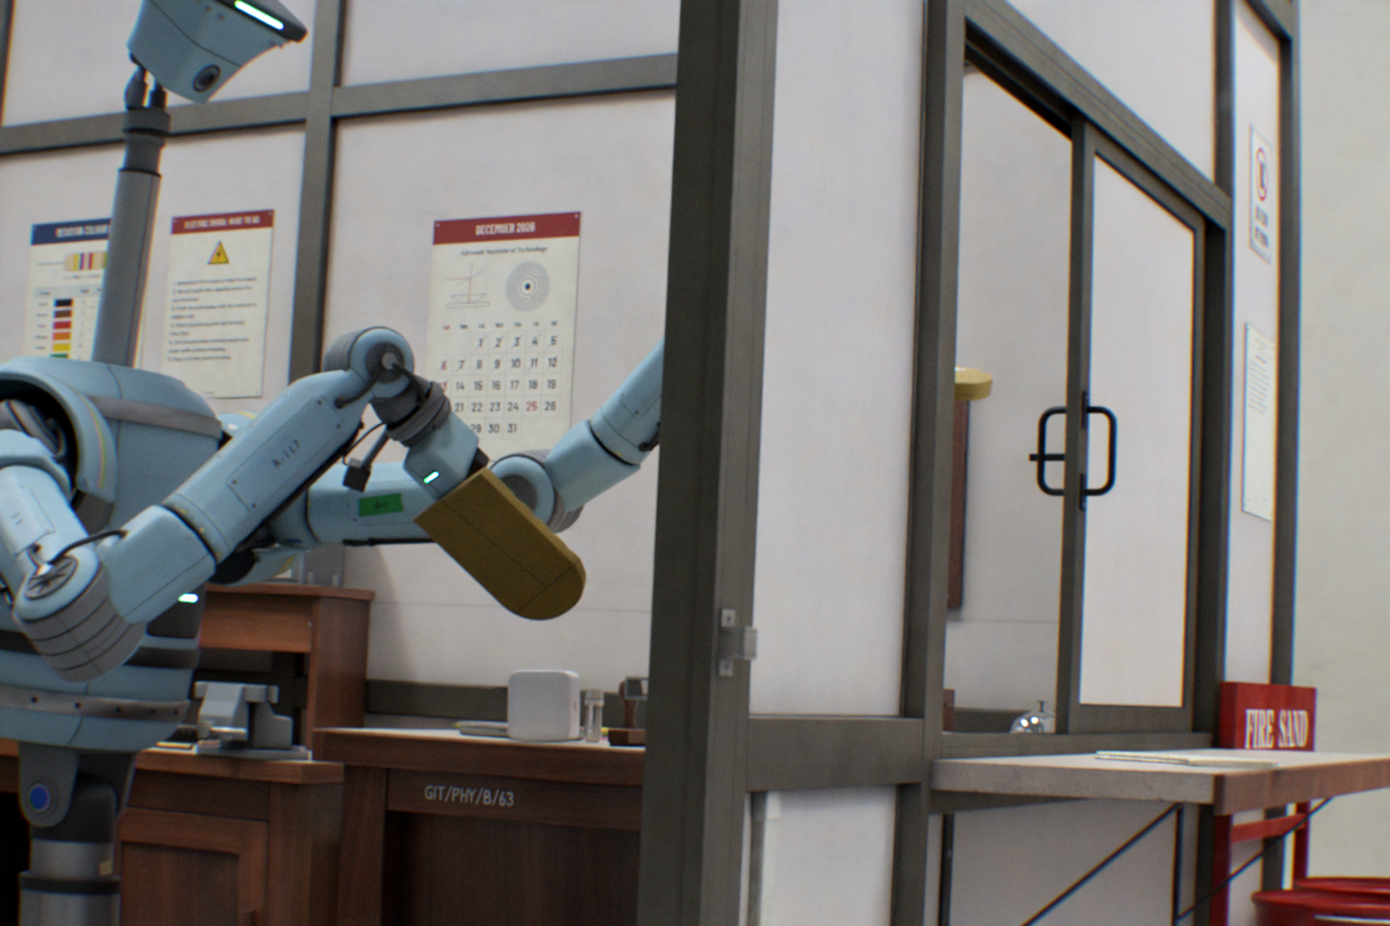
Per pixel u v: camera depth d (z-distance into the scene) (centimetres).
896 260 227.0
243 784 393.5
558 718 230.7
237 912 391.9
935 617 229.2
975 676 403.1
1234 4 347.4
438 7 470.5
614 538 438.7
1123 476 294.0
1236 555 354.7
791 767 198.4
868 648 220.4
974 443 407.8
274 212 484.0
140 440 255.0
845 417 215.4
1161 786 217.6
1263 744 347.4
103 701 252.4
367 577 463.5
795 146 205.5
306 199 477.4
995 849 253.5
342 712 450.0
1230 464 340.4
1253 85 368.9
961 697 403.9
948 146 233.0
